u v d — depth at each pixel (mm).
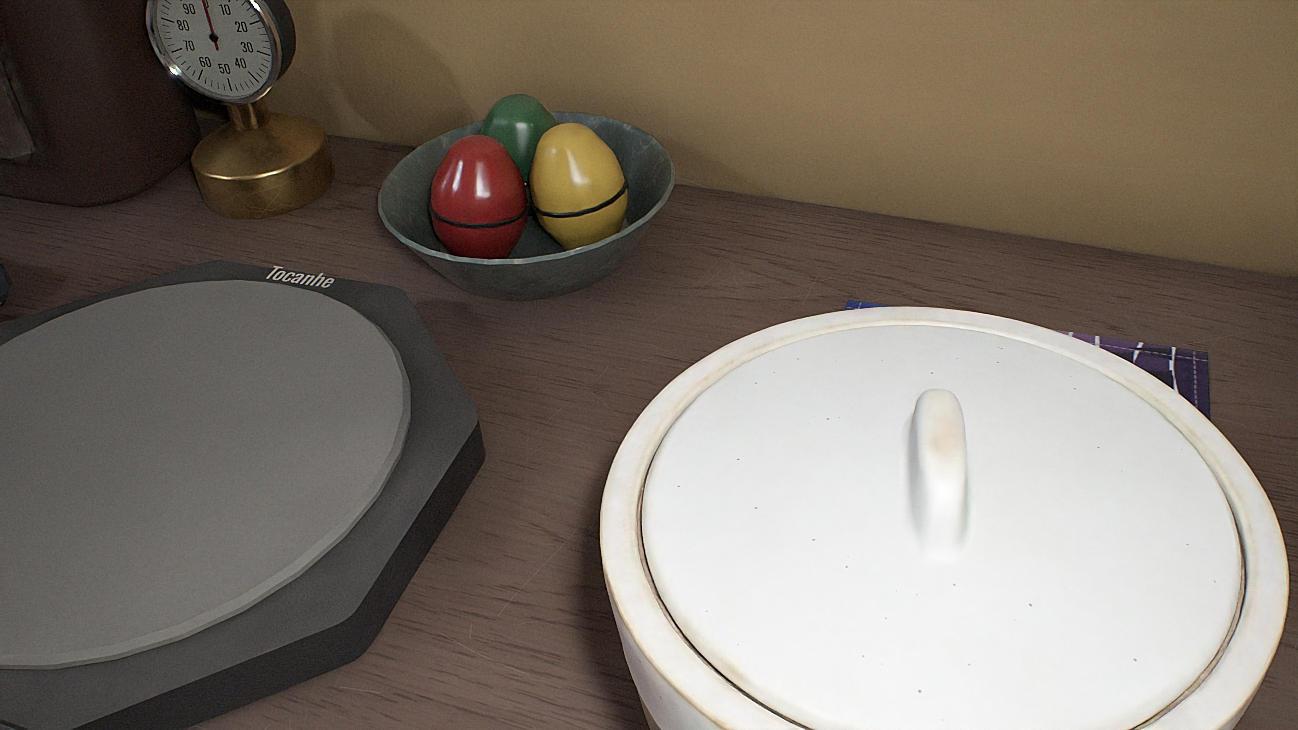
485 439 411
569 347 449
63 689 312
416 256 505
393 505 360
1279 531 223
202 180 534
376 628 341
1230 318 439
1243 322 436
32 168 547
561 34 518
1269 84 420
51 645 316
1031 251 481
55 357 420
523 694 327
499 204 459
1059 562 214
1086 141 459
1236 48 416
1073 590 210
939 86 468
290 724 323
